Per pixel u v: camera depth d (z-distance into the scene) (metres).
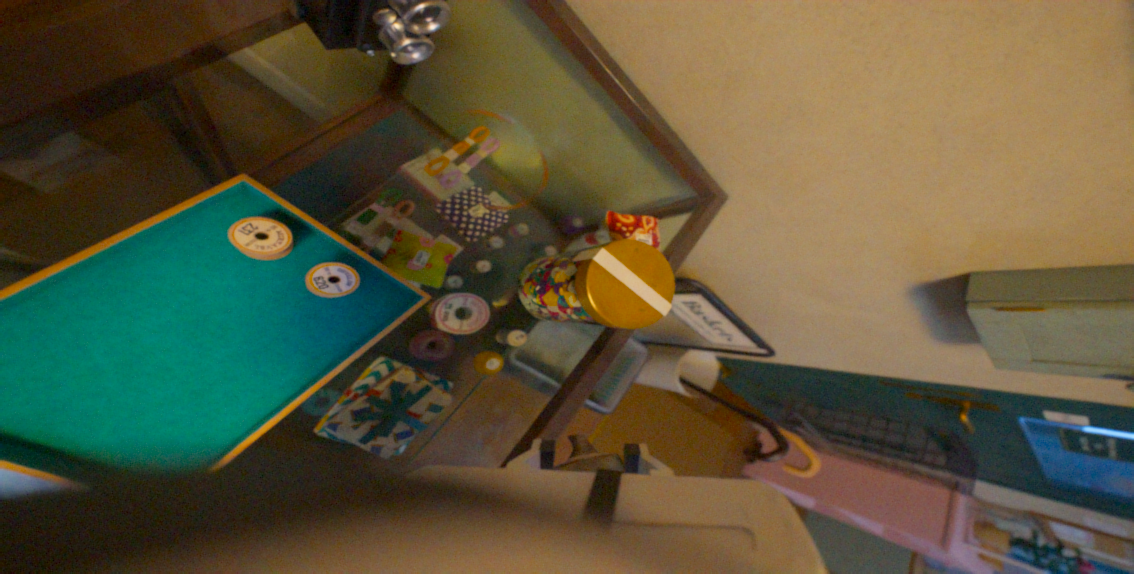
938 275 0.648
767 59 0.461
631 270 0.329
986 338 0.616
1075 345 0.556
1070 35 0.339
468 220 0.579
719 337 0.995
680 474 1.888
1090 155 0.410
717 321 0.912
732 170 0.634
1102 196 0.440
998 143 0.437
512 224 0.909
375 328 0.325
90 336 0.236
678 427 1.892
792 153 0.559
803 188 0.606
